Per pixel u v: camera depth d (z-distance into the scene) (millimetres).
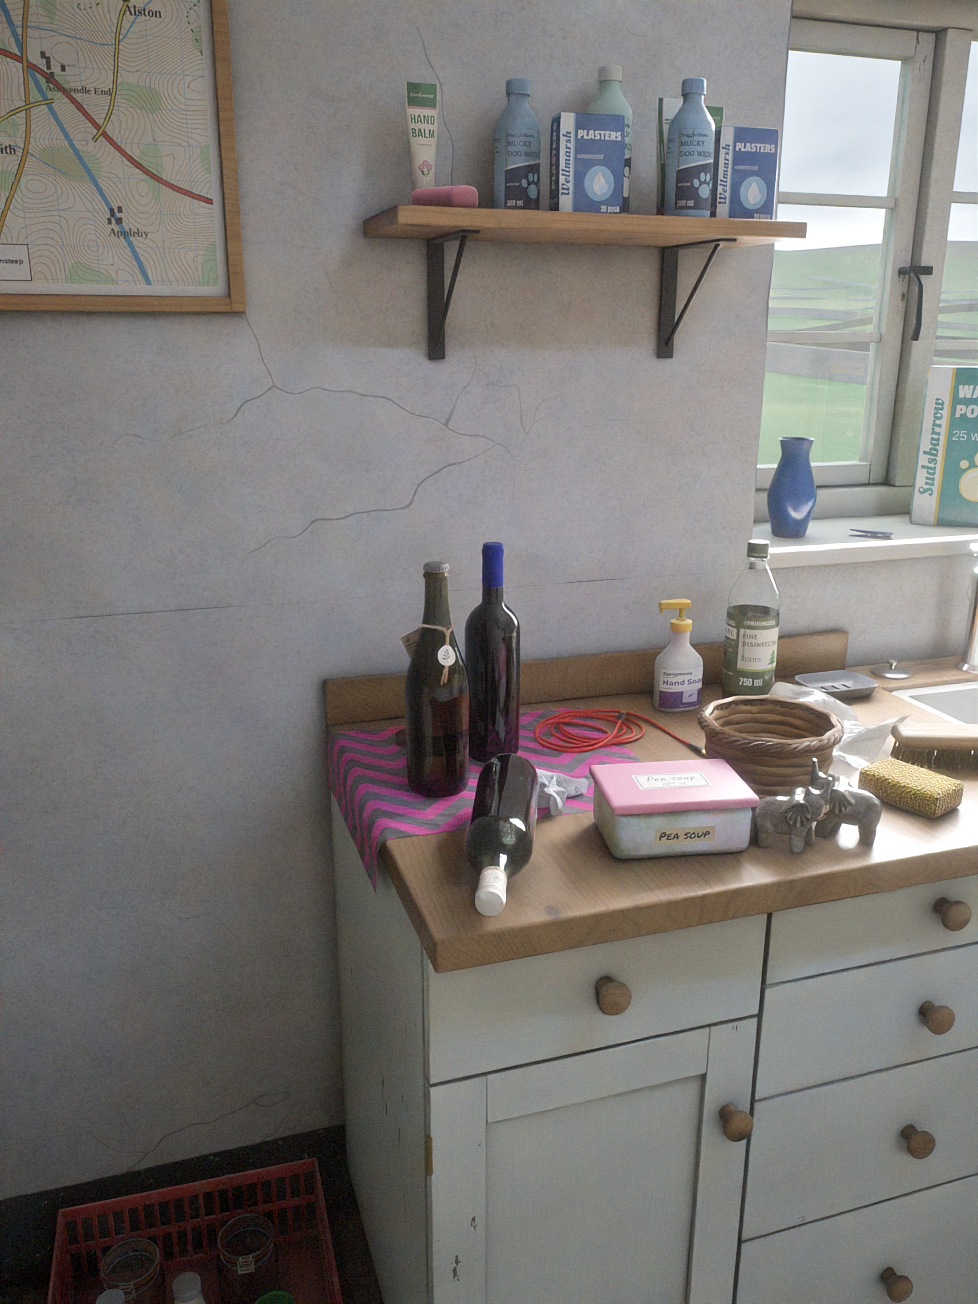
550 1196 1255
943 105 1913
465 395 1535
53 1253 1571
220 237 1368
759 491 2042
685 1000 1225
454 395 1531
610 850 1202
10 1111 1625
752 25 1518
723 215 1436
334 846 1652
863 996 1314
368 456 1518
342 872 1596
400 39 1379
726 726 1415
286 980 1714
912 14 1847
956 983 1360
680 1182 1316
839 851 1217
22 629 1437
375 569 1568
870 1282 1476
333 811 1629
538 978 1150
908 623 1908
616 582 1696
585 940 1094
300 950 1707
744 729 1427
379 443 1518
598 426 1615
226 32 1297
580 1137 1244
